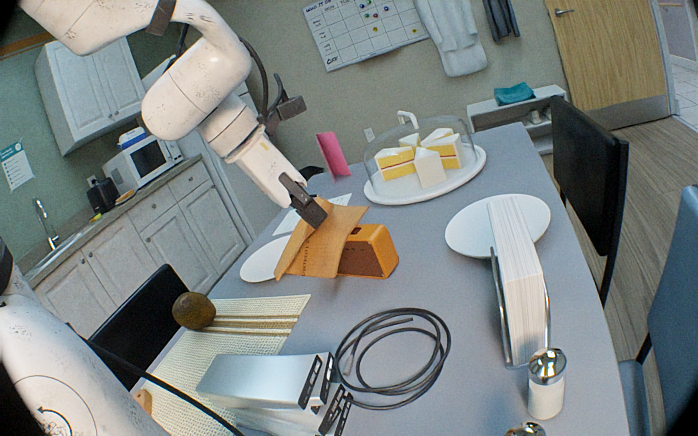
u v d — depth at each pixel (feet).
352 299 1.797
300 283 2.127
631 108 6.931
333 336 1.580
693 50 7.997
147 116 1.062
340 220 1.991
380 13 8.301
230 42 1.031
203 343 1.837
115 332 1.884
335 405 1.065
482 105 8.298
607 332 0.954
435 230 2.104
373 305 1.691
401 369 1.256
